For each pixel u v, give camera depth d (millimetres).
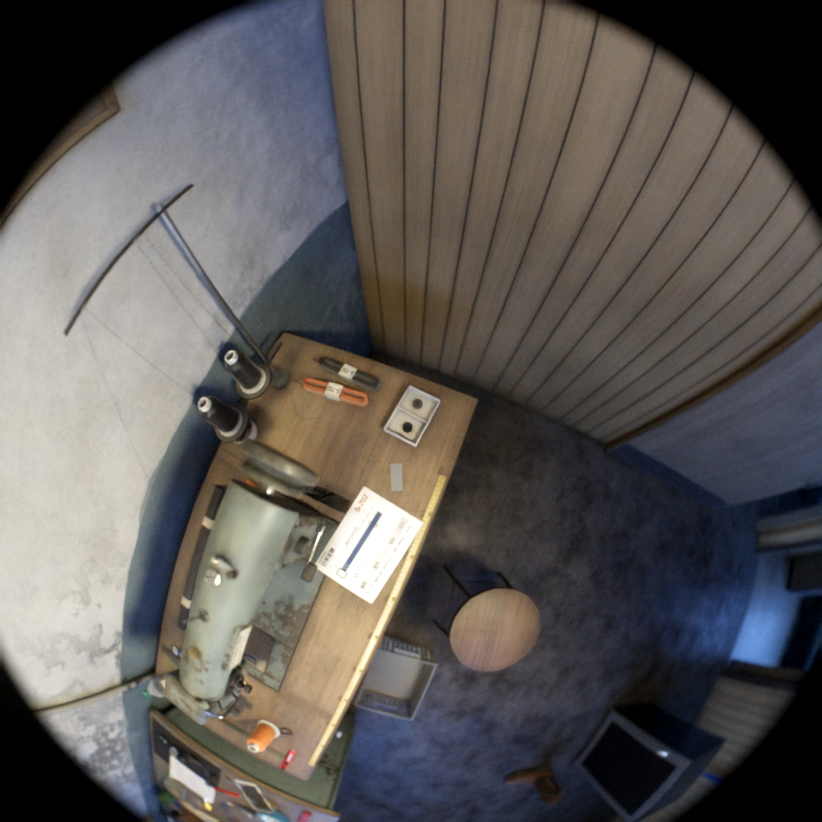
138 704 347
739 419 642
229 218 397
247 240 477
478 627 779
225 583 322
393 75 290
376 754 963
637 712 863
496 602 801
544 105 275
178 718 455
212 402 486
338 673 519
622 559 1279
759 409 529
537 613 786
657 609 1171
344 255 884
